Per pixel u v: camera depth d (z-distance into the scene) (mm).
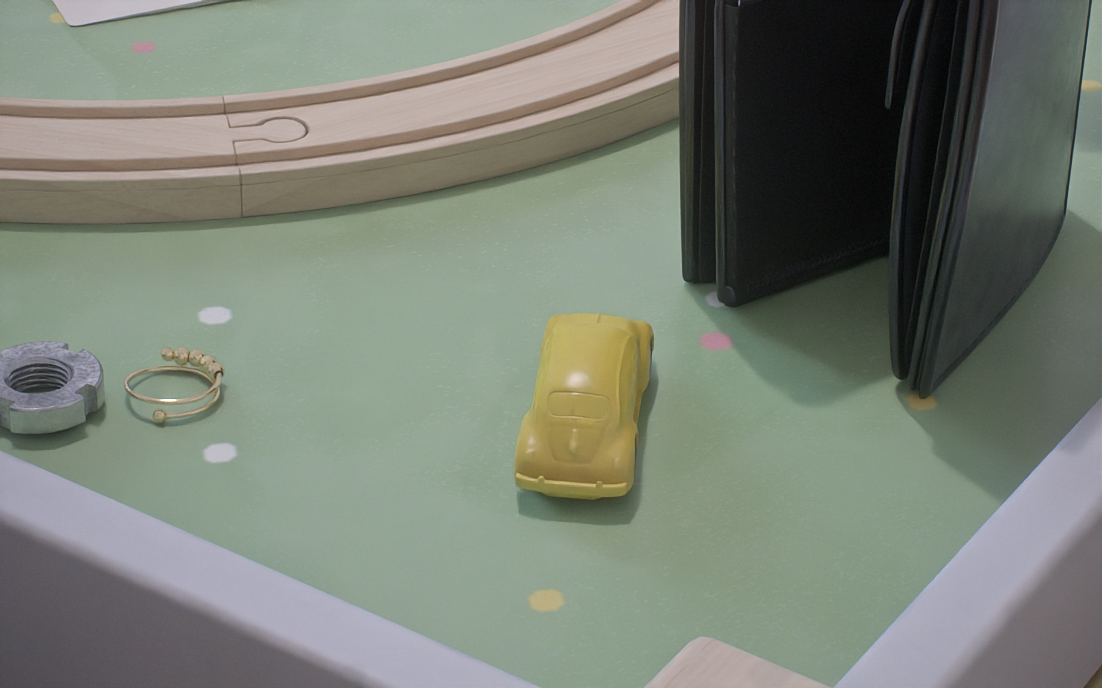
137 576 567
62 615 583
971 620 560
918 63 620
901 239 642
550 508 618
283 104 745
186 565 569
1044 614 579
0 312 678
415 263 700
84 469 626
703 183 681
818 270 695
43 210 710
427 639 552
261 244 706
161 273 694
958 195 626
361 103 742
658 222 719
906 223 643
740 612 589
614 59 765
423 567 600
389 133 729
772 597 594
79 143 721
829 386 659
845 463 634
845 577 600
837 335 677
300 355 665
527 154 737
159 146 721
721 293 681
